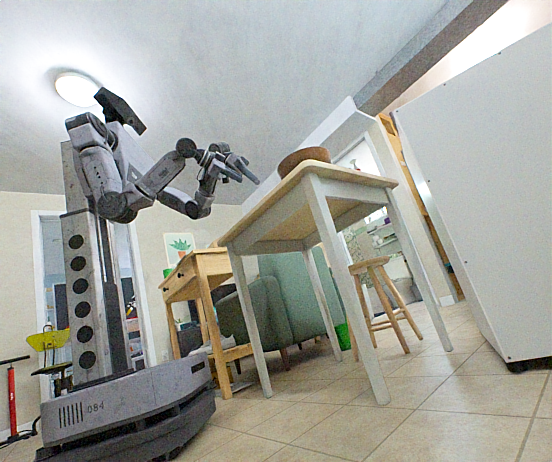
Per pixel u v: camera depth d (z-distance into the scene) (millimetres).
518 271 700
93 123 949
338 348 1486
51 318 4802
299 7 1880
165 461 796
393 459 490
